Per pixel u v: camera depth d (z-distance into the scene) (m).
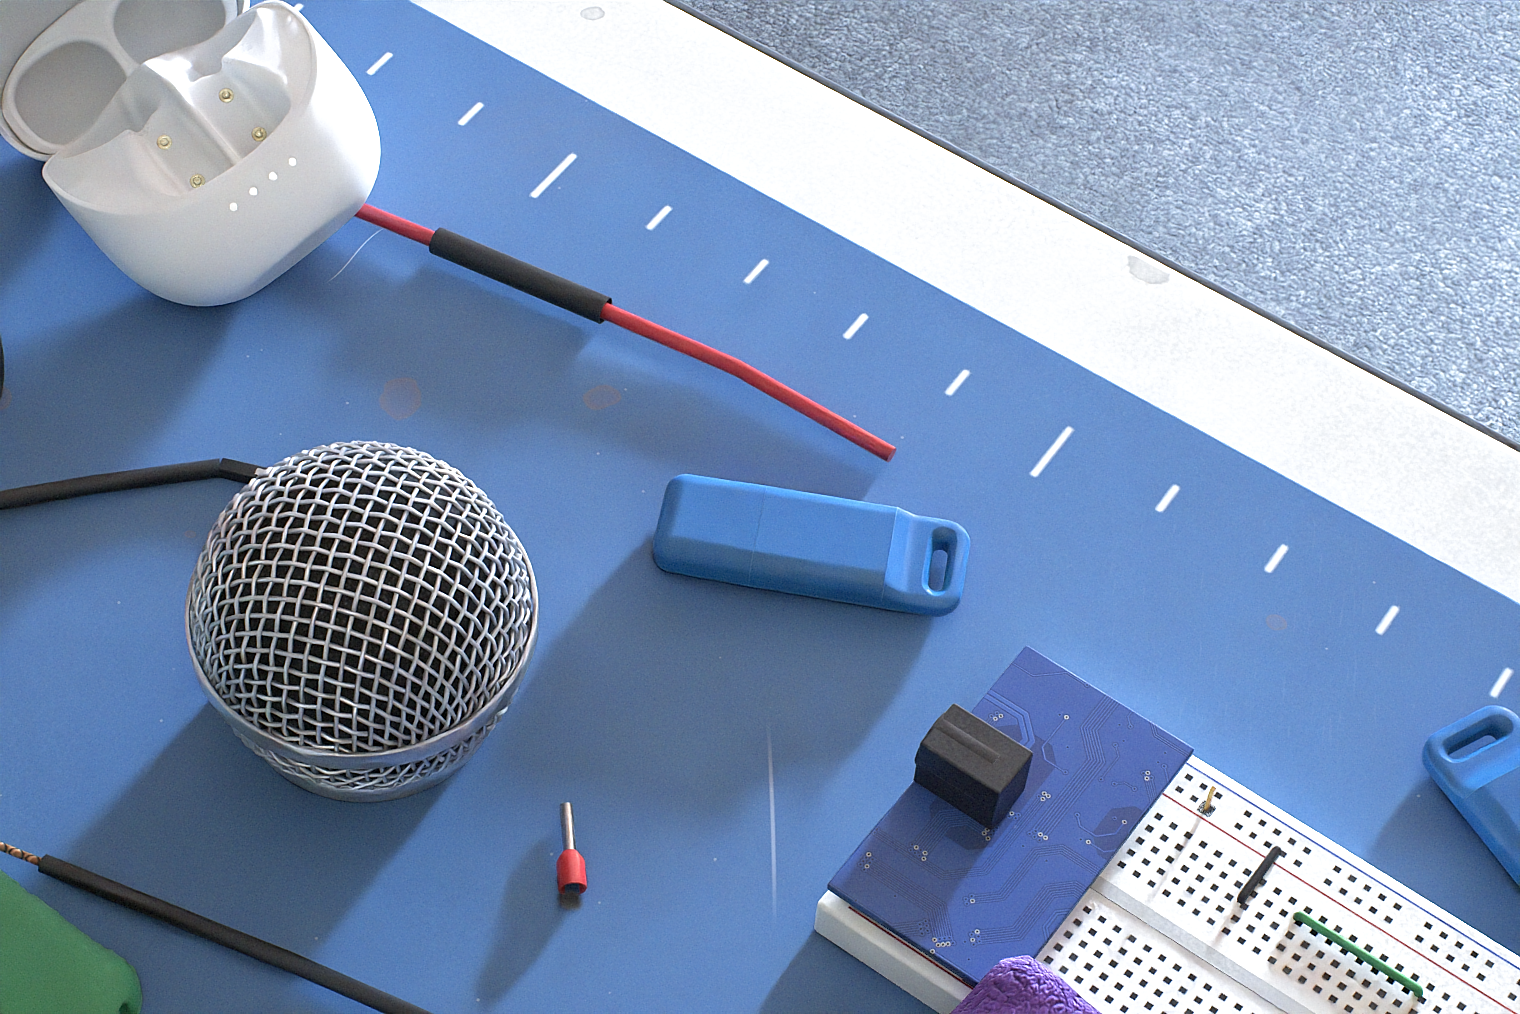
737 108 0.544
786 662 0.475
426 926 0.445
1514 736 0.468
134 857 0.449
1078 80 1.789
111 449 0.491
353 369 0.503
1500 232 1.739
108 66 0.523
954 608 0.478
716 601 0.481
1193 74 1.796
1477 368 1.680
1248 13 1.828
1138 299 0.524
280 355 0.504
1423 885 0.458
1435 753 0.465
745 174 0.535
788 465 0.497
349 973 0.440
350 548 0.426
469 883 0.450
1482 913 0.456
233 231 0.492
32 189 0.521
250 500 0.438
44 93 0.525
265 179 0.493
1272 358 0.518
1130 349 0.517
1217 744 0.471
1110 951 0.439
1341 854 0.451
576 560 0.484
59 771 0.457
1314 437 0.508
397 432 0.496
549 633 0.475
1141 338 0.519
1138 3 1.828
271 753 0.442
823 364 0.509
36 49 0.517
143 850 0.450
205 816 0.454
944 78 1.783
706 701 0.470
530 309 0.512
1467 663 0.482
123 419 0.495
